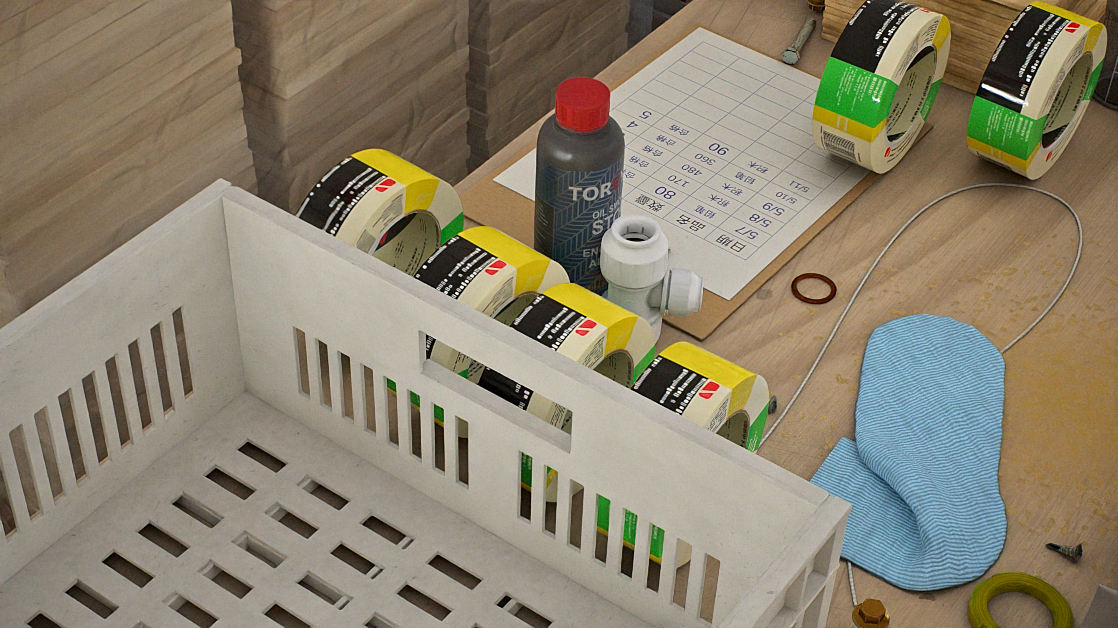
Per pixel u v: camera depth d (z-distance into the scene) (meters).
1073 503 1.106
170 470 1.083
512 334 0.953
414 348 1.000
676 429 0.904
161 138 1.449
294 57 1.543
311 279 1.024
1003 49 1.282
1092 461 1.133
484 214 1.294
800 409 1.159
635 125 1.380
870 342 1.204
